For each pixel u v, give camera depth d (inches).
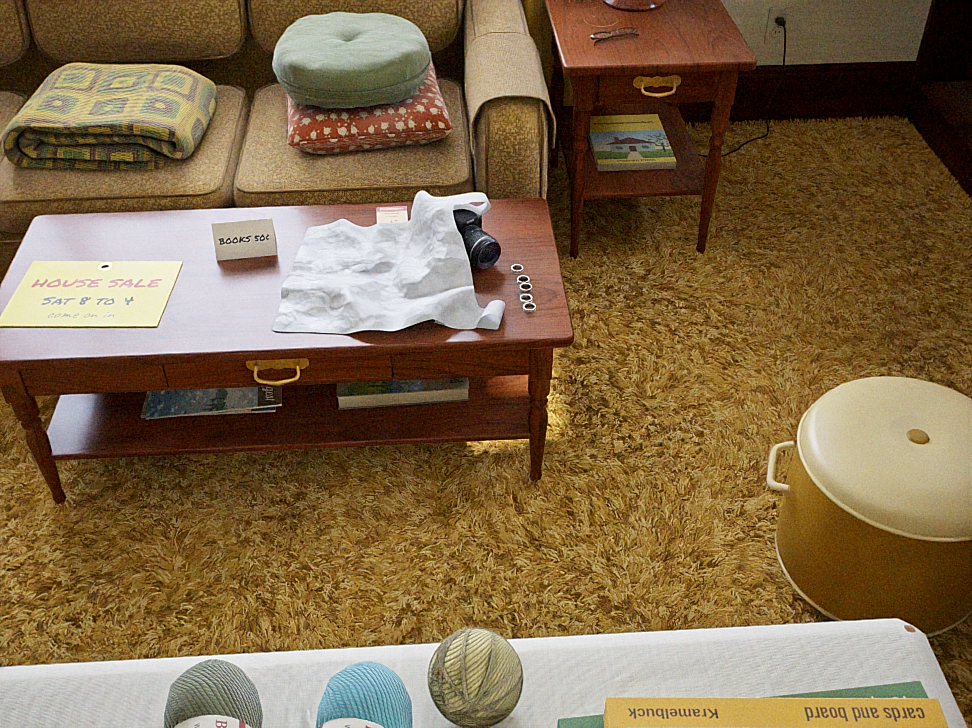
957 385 97.93
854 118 137.52
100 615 78.53
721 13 107.10
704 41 101.80
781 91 134.46
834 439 72.32
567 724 36.35
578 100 101.12
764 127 136.33
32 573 81.39
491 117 90.77
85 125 91.60
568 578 80.56
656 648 41.16
